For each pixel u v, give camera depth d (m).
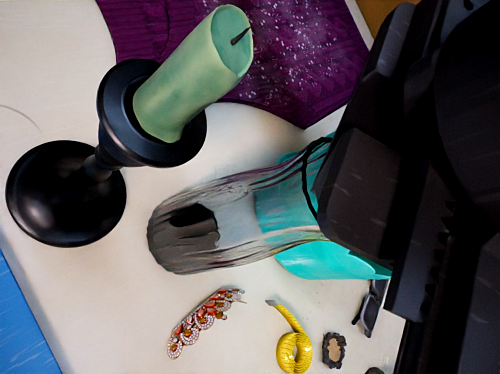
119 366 0.301
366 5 0.767
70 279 0.295
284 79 0.522
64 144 0.313
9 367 0.249
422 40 0.094
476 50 0.065
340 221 0.086
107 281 0.313
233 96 0.446
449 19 0.092
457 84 0.067
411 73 0.080
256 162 0.464
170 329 0.337
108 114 0.164
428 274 0.075
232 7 0.133
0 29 0.312
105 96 0.165
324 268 0.395
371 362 0.503
